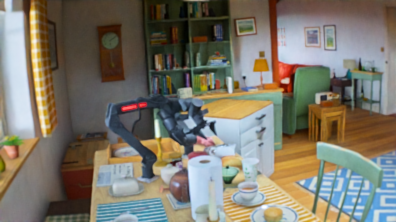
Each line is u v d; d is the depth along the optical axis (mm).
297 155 3943
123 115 4002
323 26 7113
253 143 2989
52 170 2355
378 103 5714
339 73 6820
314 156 3854
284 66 7981
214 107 3232
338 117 4183
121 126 1519
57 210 1888
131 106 1527
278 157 3932
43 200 1903
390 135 4331
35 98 2086
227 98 3879
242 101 3458
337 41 6739
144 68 3984
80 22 3665
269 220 1136
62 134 3063
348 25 6292
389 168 3201
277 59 4448
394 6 4968
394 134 4354
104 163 1882
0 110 1827
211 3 4072
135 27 3867
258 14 4286
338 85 6197
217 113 2959
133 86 3981
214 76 4049
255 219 1171
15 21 1808
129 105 1521
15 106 1896
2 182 1232
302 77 4387
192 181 1190
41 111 1884
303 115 4639
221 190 1211
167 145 2160
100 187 1543
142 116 4073
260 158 3152
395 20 5261
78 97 3807
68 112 3663
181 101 1883
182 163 1708
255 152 3041
